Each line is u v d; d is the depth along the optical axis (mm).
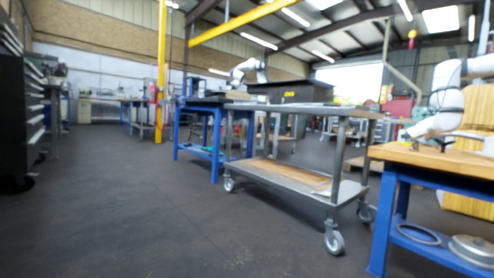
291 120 6456
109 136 4350
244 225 1302
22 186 1547
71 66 6212
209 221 1318
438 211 1739
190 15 8247
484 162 722
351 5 7841
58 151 2798
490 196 697
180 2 7885
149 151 3206
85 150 2961
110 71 6878
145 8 7525
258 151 2762
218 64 9708
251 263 973
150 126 4115
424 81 10374
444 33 9385
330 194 1166
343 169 2971
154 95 3764
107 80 6853
